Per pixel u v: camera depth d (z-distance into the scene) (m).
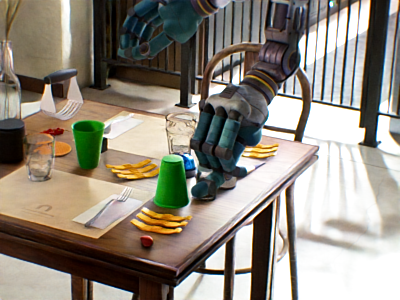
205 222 2.214
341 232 3.881
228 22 5.468
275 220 2.687
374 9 4.530
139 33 2.681
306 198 4.172
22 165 2.502
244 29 5.659
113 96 5.362
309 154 2.597
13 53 5.421
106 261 2.095
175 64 5.440
